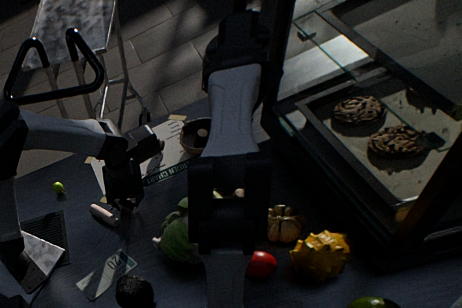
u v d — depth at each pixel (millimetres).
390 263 791
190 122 1128
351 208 840
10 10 3786
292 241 916
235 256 573
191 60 2652
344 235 829
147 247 1026
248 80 592
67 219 1163
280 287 875
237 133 539
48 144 813
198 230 560
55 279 1072
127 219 1091
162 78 2666
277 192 986
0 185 844
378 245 800
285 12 843
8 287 1095
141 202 1103
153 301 949
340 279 849
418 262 803
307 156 927
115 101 2716
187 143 1103
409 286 808
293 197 967
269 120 1024
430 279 804
